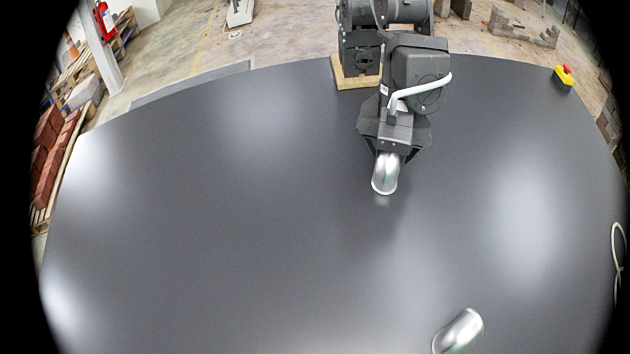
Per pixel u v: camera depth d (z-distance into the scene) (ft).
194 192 1.617
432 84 0.948
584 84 6.737
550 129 1.836
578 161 1.664
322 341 1.201
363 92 1.986
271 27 7.386
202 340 1.193
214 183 1.642
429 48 0.981
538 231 1.392
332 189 1.590
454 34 7.168
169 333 1.197
